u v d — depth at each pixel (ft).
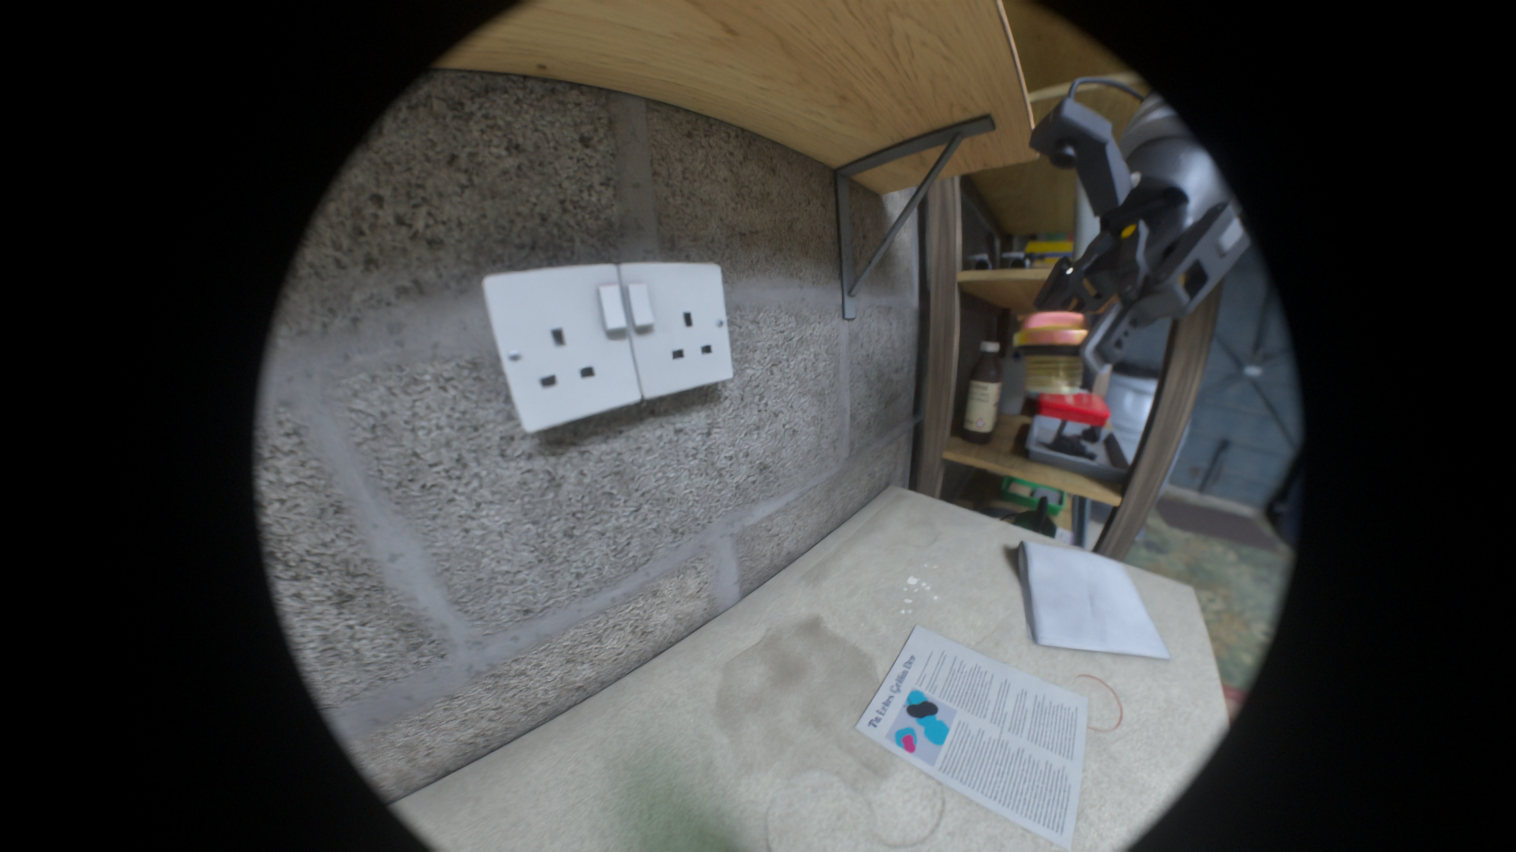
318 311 0.204
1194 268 0.229
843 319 1.101
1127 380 3.474
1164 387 0.769
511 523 0.521
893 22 0.268
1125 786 0.309
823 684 0.756
